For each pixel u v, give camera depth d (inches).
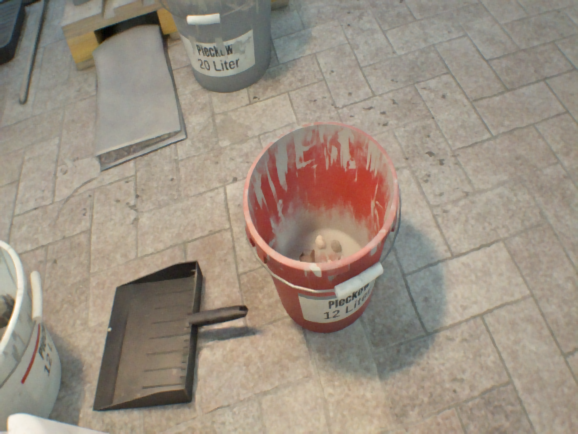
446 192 44.62
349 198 40.74
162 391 35.18
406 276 40.18
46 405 36.44
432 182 45.50
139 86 59.35
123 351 39.42
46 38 70.53
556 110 48.81
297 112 53.66
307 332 38.44
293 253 42.73
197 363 38.18
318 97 54.64
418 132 49.46
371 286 36.63
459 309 37.92
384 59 56.97
